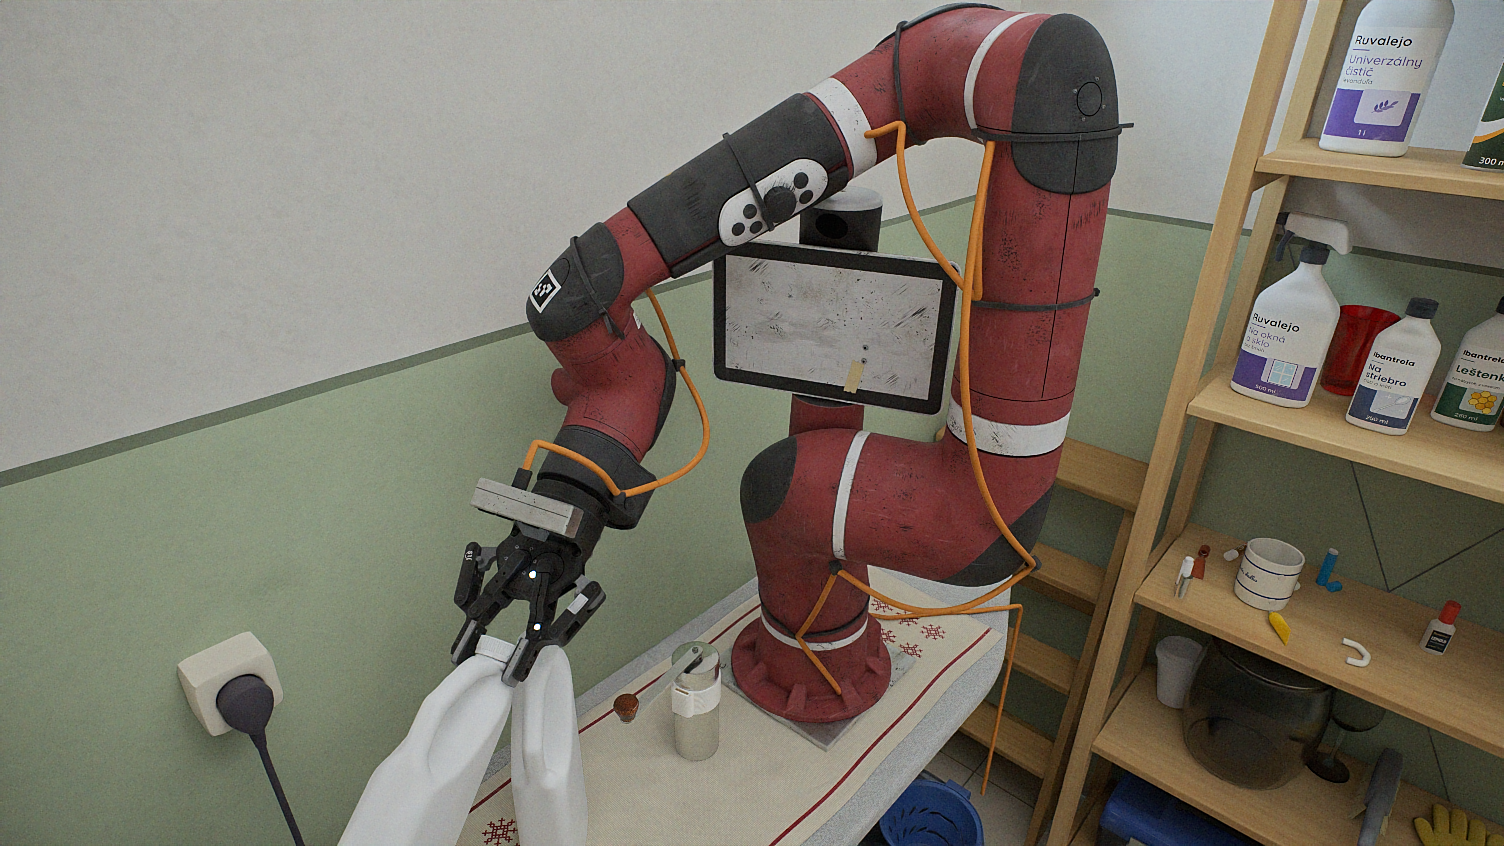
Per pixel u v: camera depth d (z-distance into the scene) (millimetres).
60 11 547
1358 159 1071
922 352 834
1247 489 1505
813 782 939
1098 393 1631
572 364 753
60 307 596
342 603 841
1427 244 1224
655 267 712
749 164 706
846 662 1022
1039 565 814
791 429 930
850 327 849
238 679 739
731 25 990
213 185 643
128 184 603
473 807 902
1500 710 1168
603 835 875
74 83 564
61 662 668
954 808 1661
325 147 695
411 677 936
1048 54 598
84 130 575
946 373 834
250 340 698
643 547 1172
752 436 1286
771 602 1000
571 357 744
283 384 730
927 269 797
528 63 809
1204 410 1219
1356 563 1427
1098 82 605
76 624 667
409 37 718
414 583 900
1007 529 752
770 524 871
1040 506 767
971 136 689
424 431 850
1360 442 1127
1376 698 1193
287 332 719
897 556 808
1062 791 1633
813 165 714
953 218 1551
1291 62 1259
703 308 1110
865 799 922
